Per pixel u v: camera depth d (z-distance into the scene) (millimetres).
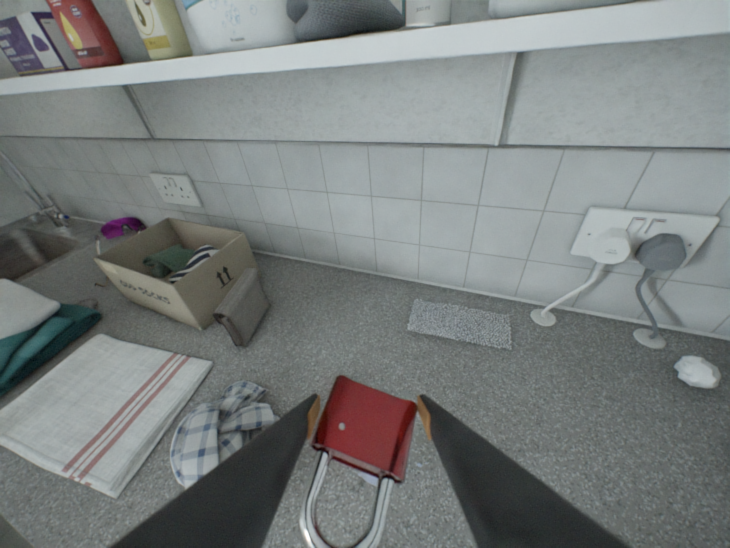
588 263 495
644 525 321
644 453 372
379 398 156
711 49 314
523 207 480
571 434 397
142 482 400
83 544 354
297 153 580
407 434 147
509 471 87
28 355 546
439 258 605
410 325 558
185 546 60
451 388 462
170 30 413
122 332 629
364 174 552
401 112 469
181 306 573
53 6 396
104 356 572
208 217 818
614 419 406
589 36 181
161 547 59
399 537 332
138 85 636
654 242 419
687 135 361
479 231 535
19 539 1103
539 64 372
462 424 123
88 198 1009
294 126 555
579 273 512
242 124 597
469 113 434
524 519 67
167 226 759
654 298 489
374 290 657
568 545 60
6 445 452
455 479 97
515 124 421
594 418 409
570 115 392
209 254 634
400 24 264
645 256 425
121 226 960
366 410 151
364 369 504
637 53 335
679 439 380
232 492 78
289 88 514
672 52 325
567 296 514
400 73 436
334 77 475
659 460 365
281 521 353
